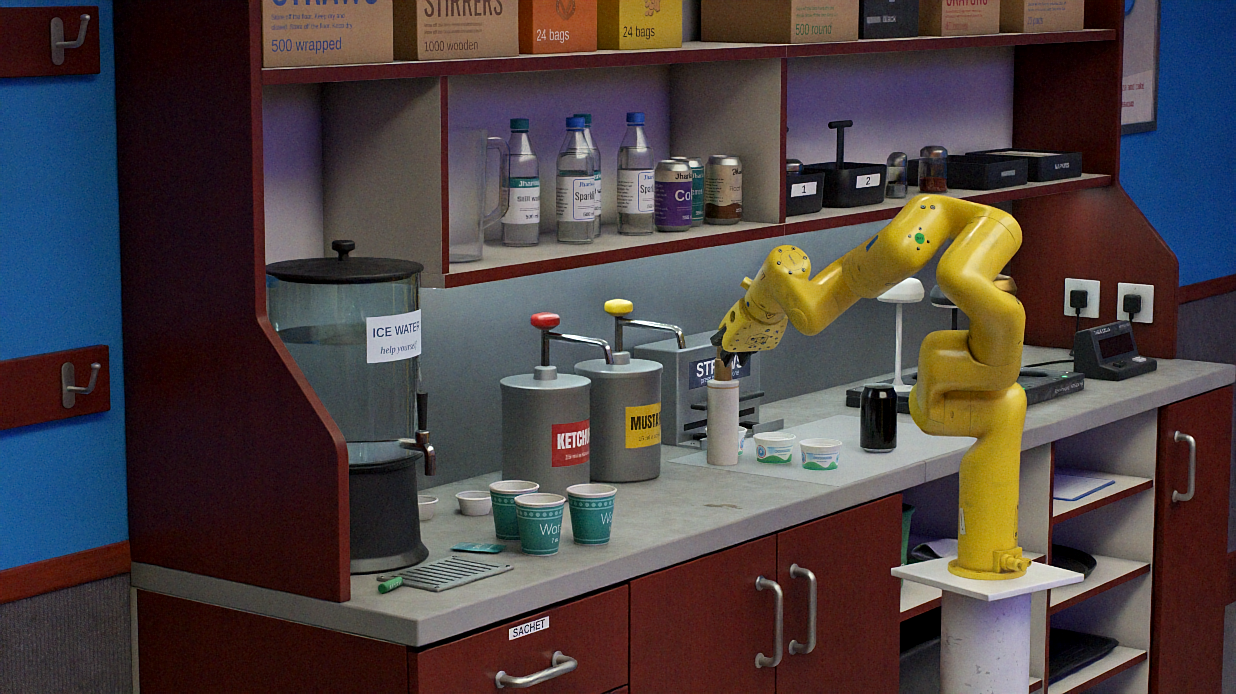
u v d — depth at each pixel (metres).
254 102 3.443
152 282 3.599
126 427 3.669
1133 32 6.217
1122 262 5.620
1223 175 6.753
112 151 3.606
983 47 5.599
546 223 4.401
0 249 3.460
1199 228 6.660
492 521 3.959
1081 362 5.330
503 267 3.923
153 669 3.697
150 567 3.674
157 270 3.589
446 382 4.217
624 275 4.592
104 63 3.579
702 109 4.621
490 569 3.625
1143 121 6.304
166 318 3.590
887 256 3.867
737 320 4.204
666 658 3.856
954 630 4.034
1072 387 5.142
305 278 3.554
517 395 4.079
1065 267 5.706
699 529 3.906
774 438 4.465
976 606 4.005
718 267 4.834
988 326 3.820
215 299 3.526
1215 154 6.698
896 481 4.365
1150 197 6.400
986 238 3.812
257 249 3.474
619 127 4.546
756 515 4.017
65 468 3.590
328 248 3.948
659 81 4.631
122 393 3.664
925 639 5.039
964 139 5.568
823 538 4.193
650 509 4.048
